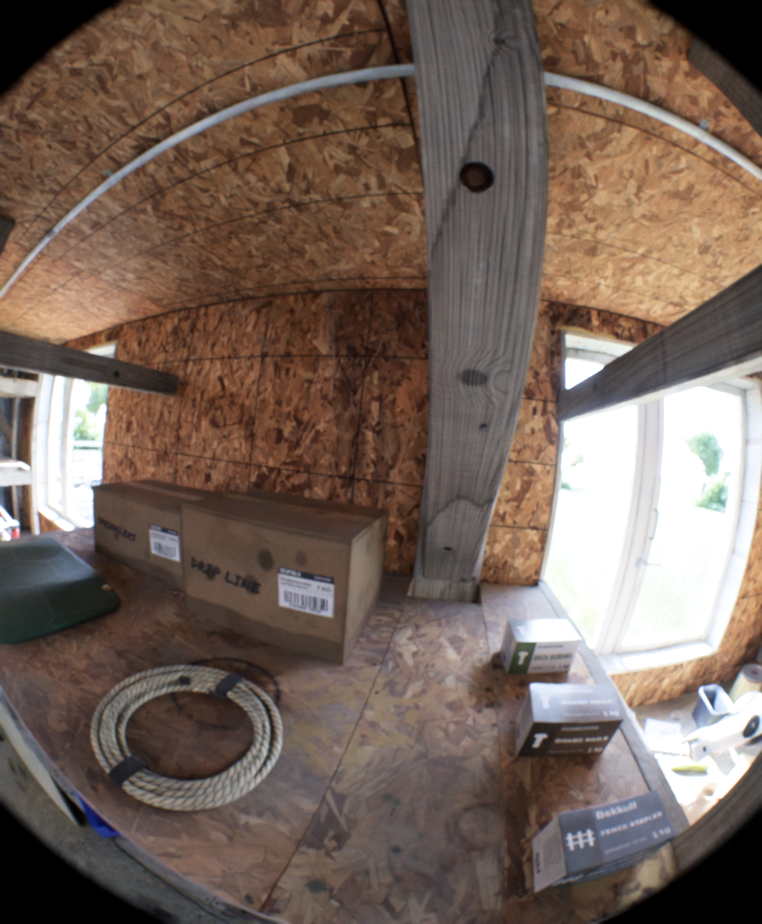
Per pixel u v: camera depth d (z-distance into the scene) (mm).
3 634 202
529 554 980
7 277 556
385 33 176
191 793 159
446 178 295
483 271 369
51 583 386
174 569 652
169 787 154
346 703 399
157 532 656
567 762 246
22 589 313
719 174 198
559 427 966
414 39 158
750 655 669
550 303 969
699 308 265
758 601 700
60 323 1199
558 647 469
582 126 279
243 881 73
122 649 373
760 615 684
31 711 137
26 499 1753
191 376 1254
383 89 293
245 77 238
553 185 453
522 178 271
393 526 1072
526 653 478
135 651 383
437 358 474
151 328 1328
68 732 153
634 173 329
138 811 108
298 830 160
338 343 1117
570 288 850
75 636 340
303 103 320
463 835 161
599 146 307
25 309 886
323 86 272
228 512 559
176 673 350
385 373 1082
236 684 372
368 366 1094
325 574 505
